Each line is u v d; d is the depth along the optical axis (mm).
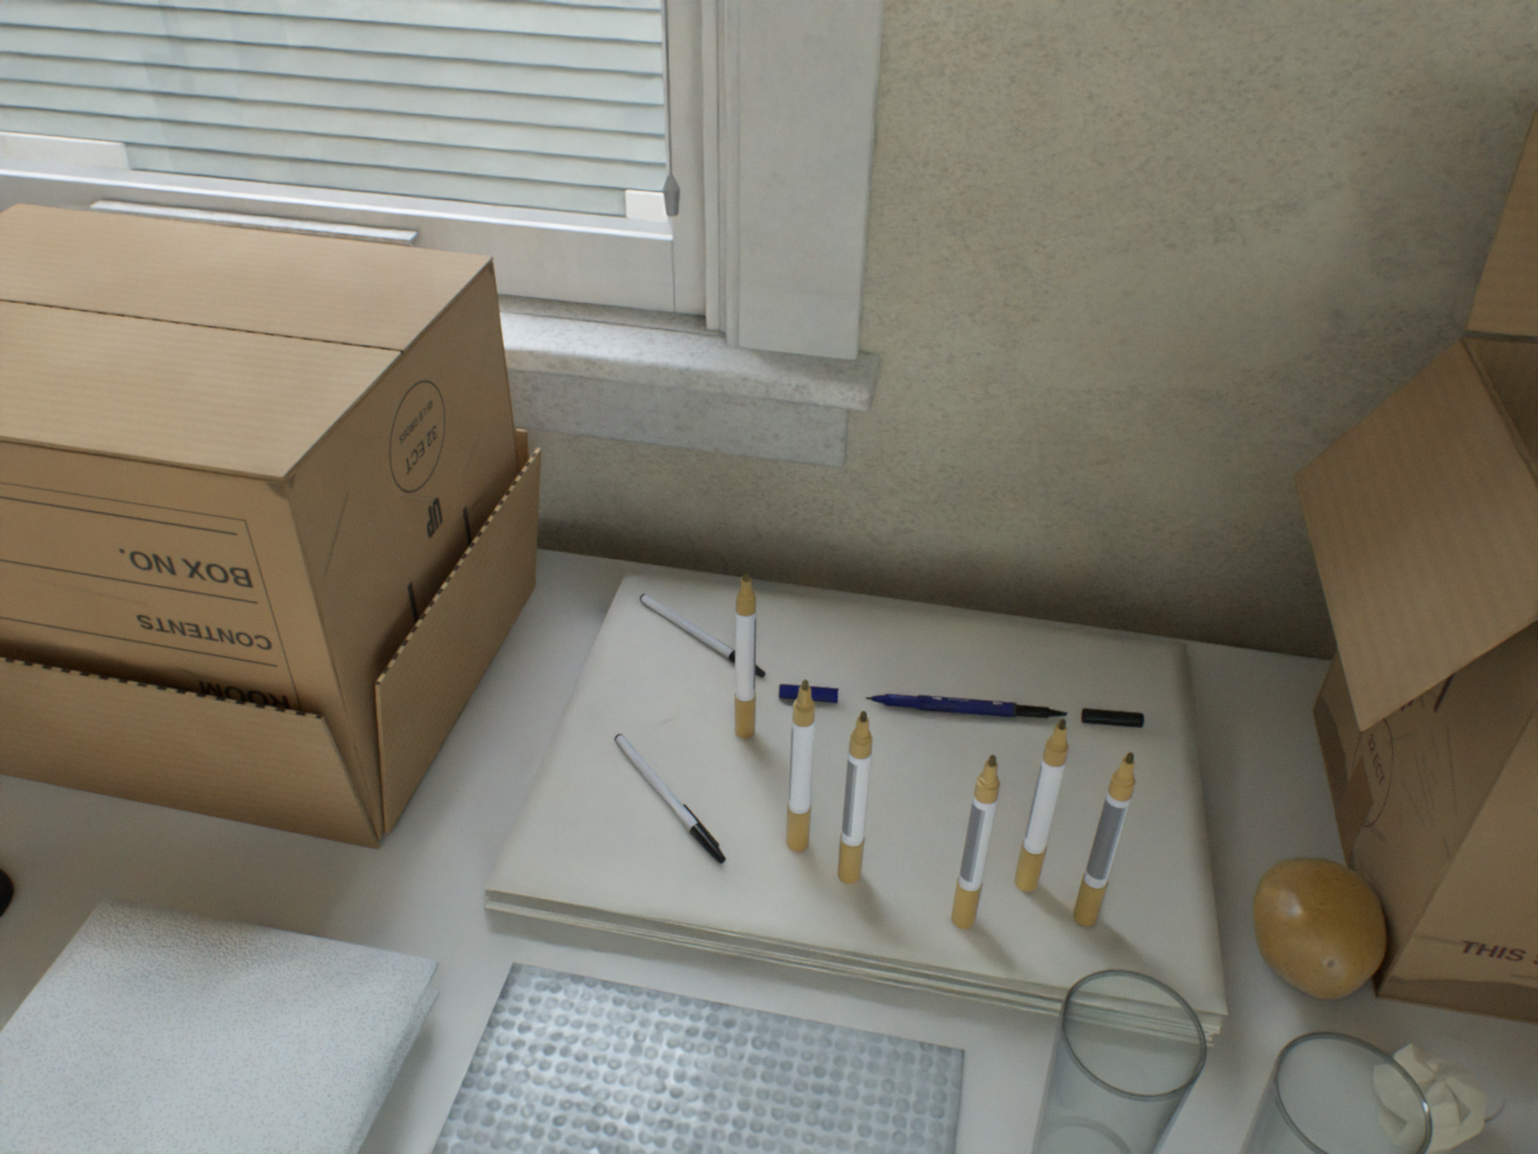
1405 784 825
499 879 861
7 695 875
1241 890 896
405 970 767
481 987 827
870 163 971
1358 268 956
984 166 968
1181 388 1046
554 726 1017
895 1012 816
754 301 1057
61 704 866
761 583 1166
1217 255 973
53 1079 706
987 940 827
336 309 884
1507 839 722
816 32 915
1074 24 894
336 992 751
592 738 967
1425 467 780
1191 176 941
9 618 853
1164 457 1088
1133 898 855
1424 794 792
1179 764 953
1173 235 970
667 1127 753
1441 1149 735
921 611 1093
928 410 1108
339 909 874
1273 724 1028
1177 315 1008
